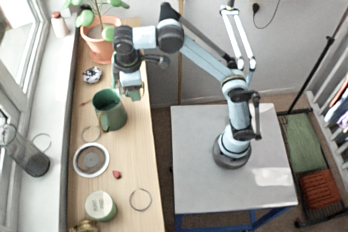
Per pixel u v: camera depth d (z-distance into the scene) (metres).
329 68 2.057
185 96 2.124
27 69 0.926
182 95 2.107
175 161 1.086
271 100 2.228
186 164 1.079
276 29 1.633
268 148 1.116
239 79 0.693
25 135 0.820
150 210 0.814
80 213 0.804
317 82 2.210
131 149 0.926
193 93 2.105
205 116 1.202
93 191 0.844
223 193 1.014
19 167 0.751
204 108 1.225
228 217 1.719
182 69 1.848
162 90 2.017
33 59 0.957
